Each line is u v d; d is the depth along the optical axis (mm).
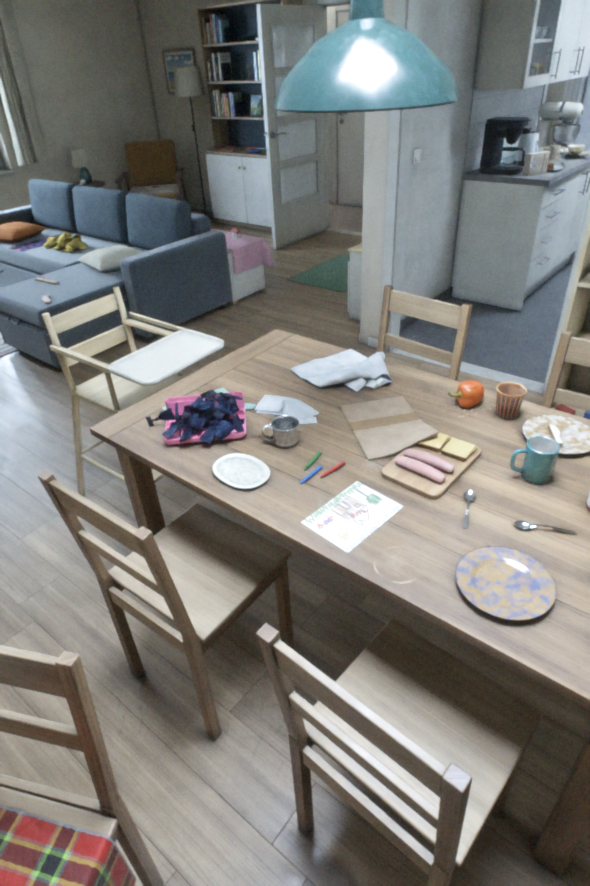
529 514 1327
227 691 1800
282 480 1477
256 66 5659
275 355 2091
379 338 2380
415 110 3261
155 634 1992
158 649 1940
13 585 2212
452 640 1915
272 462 1544
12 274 4781
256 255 4570
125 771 1612
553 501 1361
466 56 3503
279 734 1679
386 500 1391
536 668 1002
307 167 6138
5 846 1065
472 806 1085
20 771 1625
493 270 4191
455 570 1197
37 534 2447
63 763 1638
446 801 779
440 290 4350
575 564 1195
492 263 4171
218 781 1578
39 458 2922
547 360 3548
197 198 7418
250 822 1490
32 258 4481
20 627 2044
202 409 1650
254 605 2076
